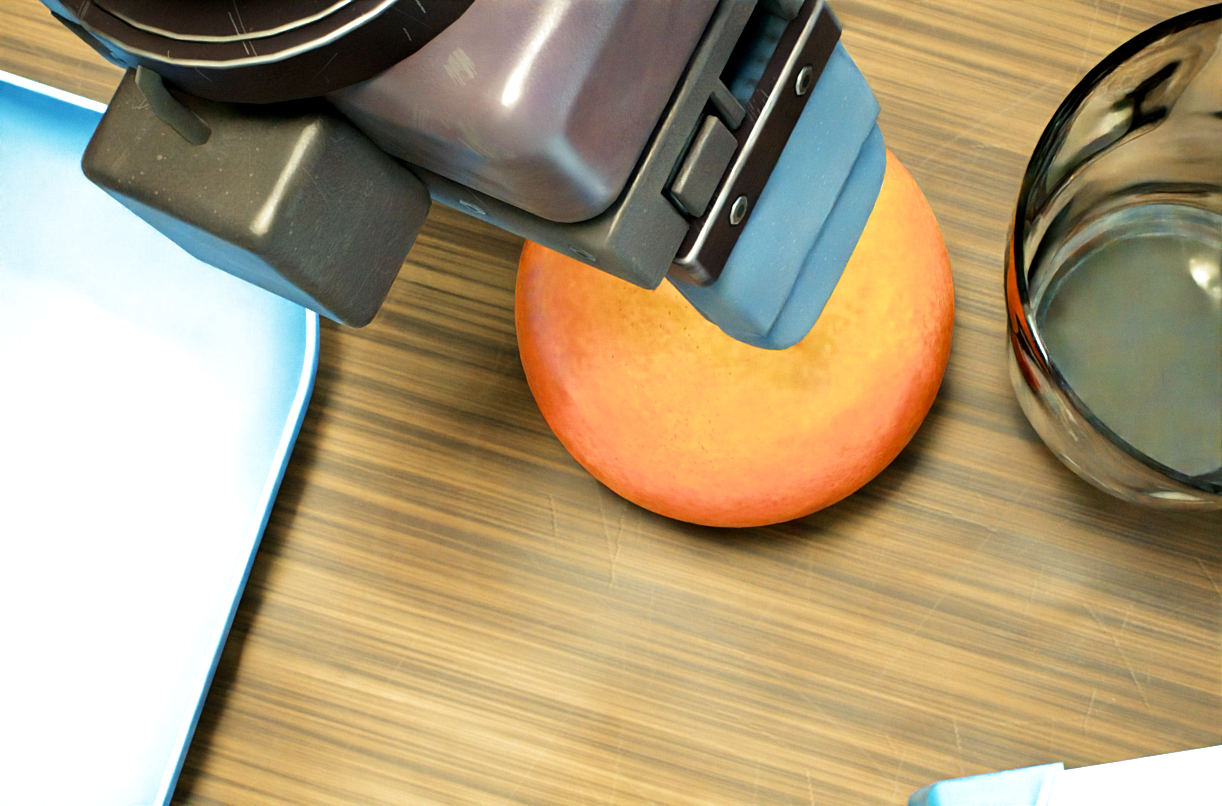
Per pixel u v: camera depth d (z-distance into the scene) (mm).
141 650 602
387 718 602
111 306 611
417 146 402
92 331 611
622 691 602
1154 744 601
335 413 610
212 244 414
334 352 612
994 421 610
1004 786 445
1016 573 606
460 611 605
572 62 384
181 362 610
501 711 602
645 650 604
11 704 600
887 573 606
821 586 605
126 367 610
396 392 611
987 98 619
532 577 606
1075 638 604
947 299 561
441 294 614
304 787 600
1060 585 606
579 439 560
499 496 608
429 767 600
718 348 537
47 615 603
